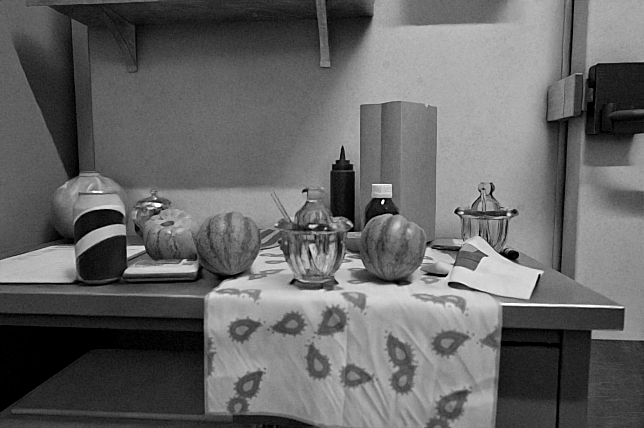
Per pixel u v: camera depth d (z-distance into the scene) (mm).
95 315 617
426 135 875
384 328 537
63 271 685
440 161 1026
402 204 844
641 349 937
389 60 1016
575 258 936
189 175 1085
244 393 567
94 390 791
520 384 566
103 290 590
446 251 856
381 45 1014
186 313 567
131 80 1076
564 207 985
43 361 1016
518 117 1001
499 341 525
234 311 556
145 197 1101
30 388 977
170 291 585
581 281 936
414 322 533
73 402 750
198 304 565
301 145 1053
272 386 565
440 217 1038
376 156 863
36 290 591
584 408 561
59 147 1065
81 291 586
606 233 922
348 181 977
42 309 586
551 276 660
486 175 1020
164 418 711
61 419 714
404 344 535
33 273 672
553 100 956
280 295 556
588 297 552
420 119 855
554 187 1008
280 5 935
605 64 860
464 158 1021
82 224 598
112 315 578
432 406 532
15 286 612
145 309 572
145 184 1098
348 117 1036
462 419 530
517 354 563
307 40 1028
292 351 554
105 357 929
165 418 711
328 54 1010
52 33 1039
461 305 530
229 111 1061
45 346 1022
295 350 553
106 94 1085
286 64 1038
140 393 780
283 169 1062
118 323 615
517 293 553
